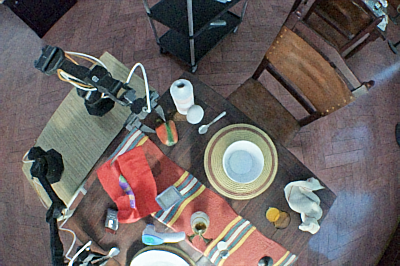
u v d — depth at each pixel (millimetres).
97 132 831
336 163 1411
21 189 1314
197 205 627
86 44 1542
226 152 593
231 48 1542
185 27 1010
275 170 645
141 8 1612
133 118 507
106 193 626
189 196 631
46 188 642
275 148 661
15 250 1197
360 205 1356
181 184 636
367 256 1270
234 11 1616
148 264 581
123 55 1519
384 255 1223
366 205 1355
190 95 522
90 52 1527
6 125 1406
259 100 990
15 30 1631
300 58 671
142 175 636
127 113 846
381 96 1535
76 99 854
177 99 520
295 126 969
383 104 1520
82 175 799
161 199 622
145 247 598
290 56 698
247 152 636
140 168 639
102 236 601
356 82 520
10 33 1629
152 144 654
